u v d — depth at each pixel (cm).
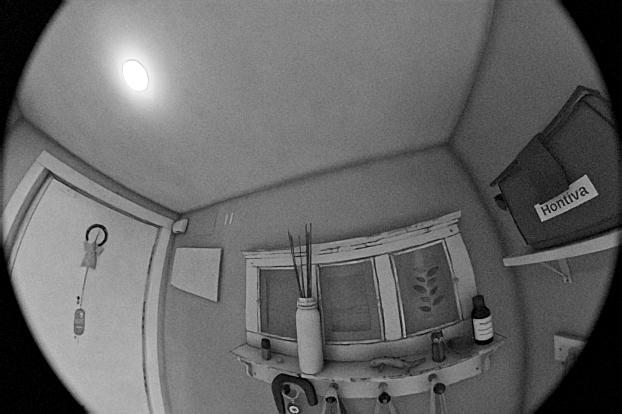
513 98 11.3
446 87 24.2
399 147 45.4
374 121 36.3
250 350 27.2
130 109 19.6
